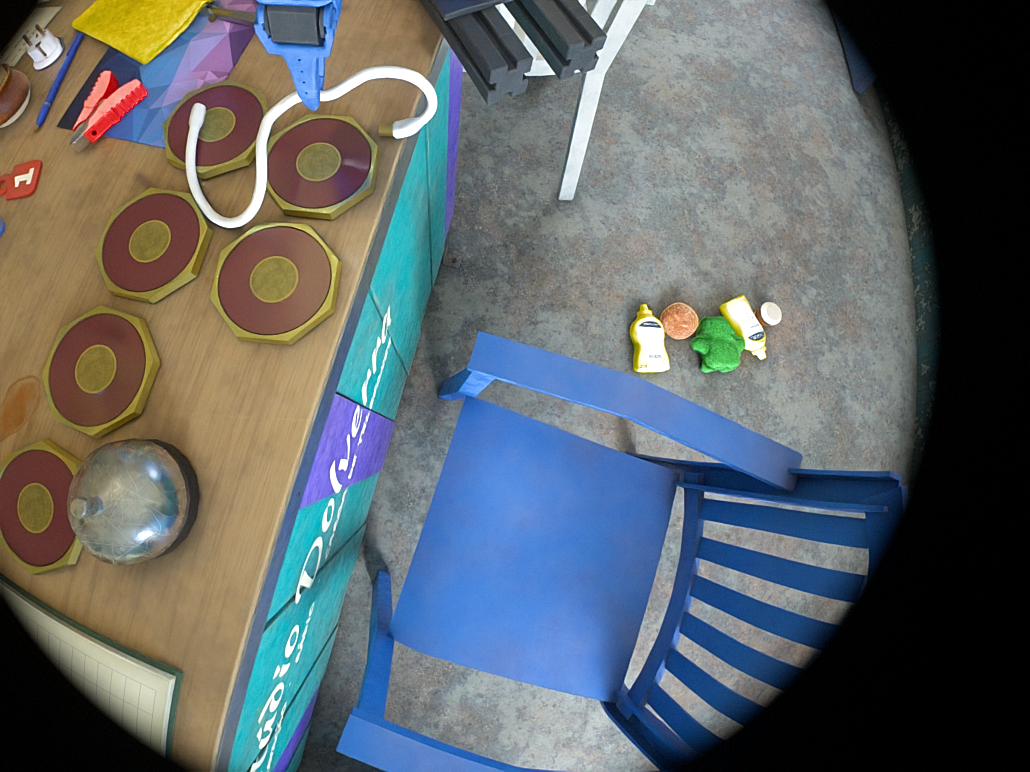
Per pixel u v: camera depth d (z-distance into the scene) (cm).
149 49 40.0
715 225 133.9
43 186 37.4
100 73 40.7
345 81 31.8
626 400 54.8
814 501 46.9
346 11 42.1
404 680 102.2
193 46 41.1
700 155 140.9
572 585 70.5
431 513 74.9
